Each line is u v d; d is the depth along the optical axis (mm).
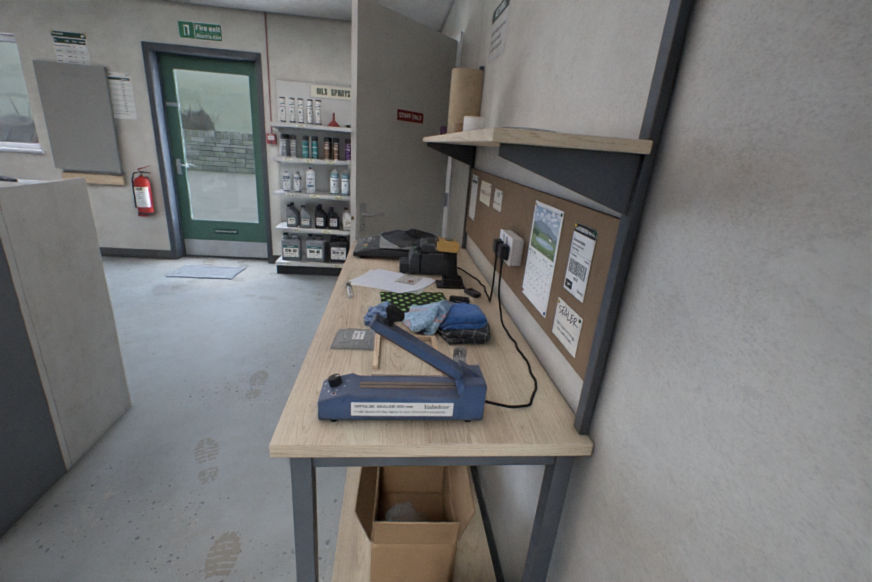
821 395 389
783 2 444
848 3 380
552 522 889
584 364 822
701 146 554
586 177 655
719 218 519
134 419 2069
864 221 360
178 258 4587
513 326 1304
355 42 2028
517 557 1221
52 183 1602
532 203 1164
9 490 1470
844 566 365
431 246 1697
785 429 423
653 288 643
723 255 510
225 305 3483
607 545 743
